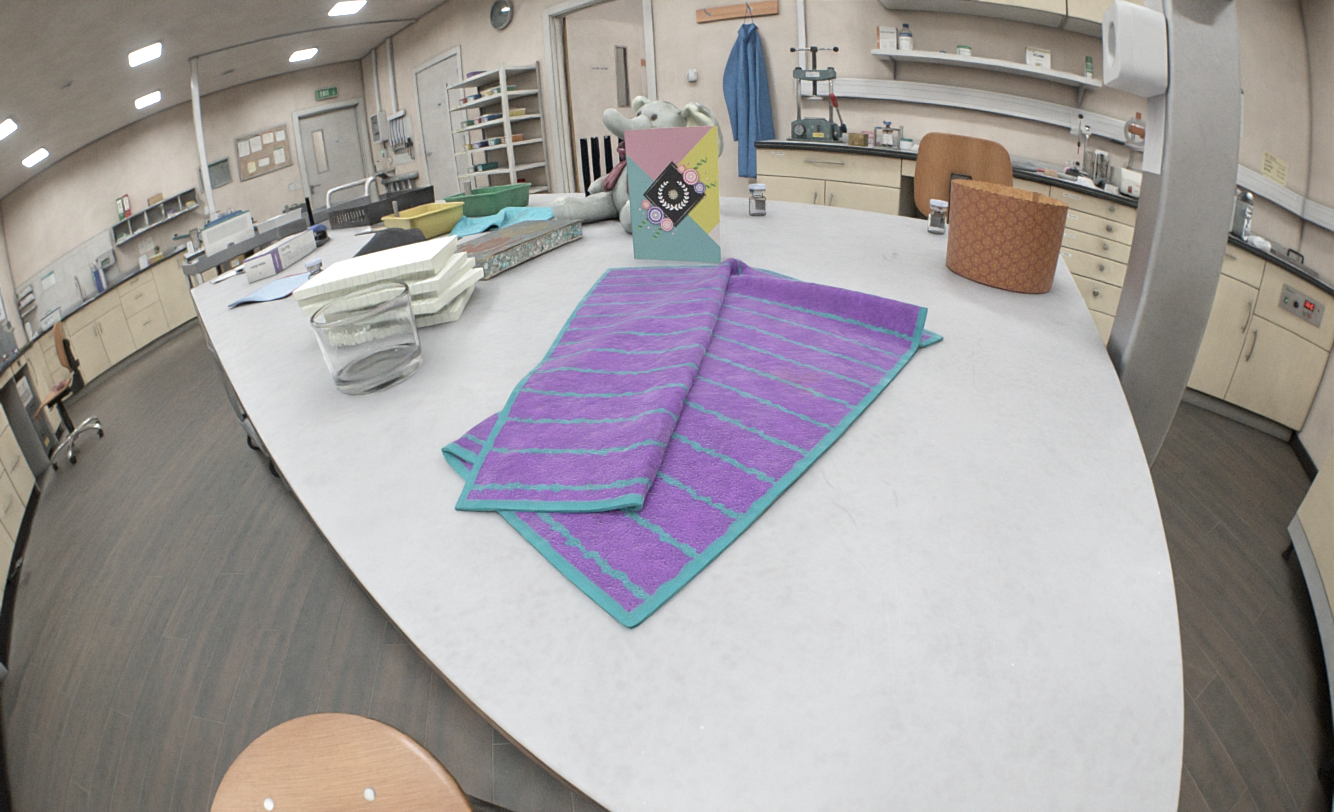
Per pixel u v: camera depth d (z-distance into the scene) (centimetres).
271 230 124.2
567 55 343.8
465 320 42.7
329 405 30.6
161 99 245.2
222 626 89.6
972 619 15.0
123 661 66.2
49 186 163.5
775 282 41.0
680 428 26.1
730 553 18.9
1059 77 160.6
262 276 81.2
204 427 183.2
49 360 201.4
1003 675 12.8
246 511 131.5
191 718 62.7
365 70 483.5
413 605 16.6
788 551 18.8
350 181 547.6
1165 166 21.8
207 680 73.8
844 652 14.7
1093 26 133.3
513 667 14.6
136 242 304.5
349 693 82.2
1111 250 157.0
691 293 41.0
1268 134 98.5
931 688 13.0
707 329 34.7
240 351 43.3
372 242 65.4
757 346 34.0
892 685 13.4
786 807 10.4
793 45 245.8
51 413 167.2
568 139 382.3
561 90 355.8
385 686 85.4
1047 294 44.5
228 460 158.1
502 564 18.7
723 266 45.2
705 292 40.6
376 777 30.3
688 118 69.7
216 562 109.3
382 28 384.0
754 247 58.6
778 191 238.7
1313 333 92.3
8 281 135.0
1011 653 13.4
